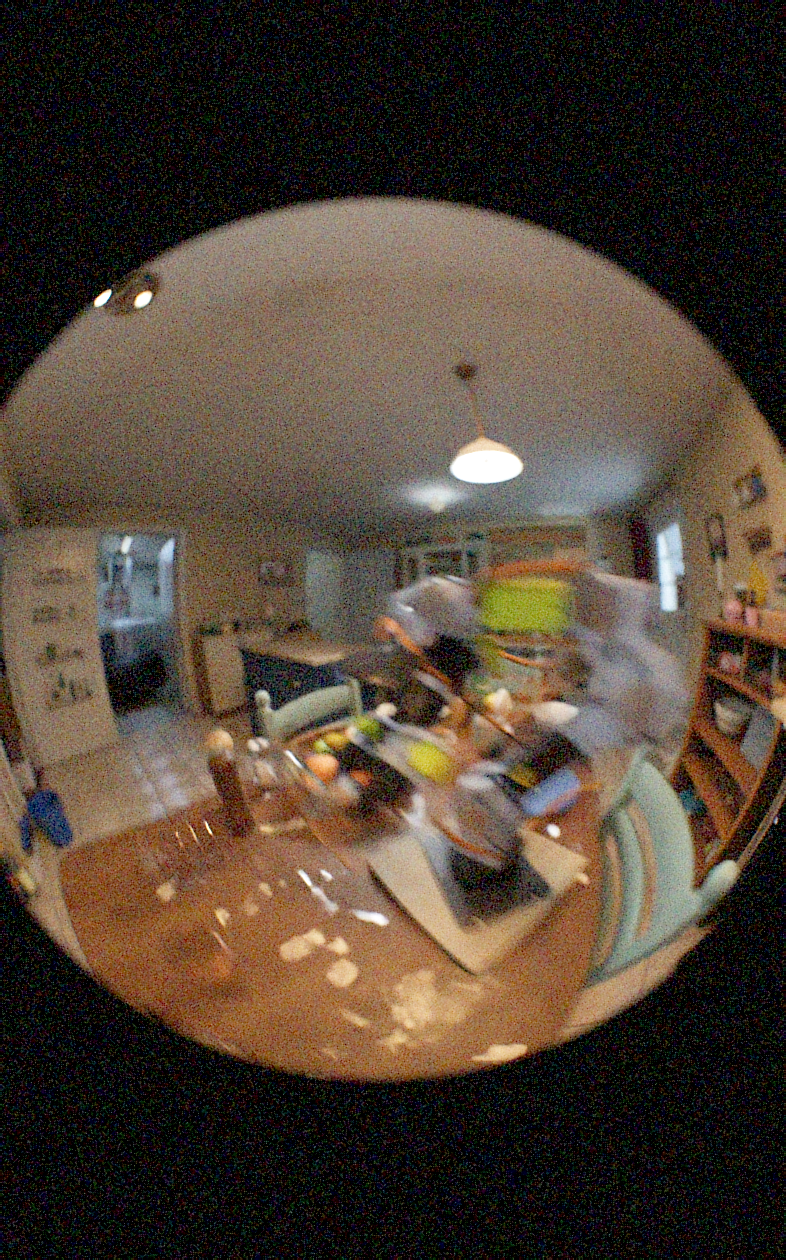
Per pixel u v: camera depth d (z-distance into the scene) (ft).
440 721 0.826
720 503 1.933
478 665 0.974
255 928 0.597
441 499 9.093
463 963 0.438
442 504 9.103
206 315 1.142
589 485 6.470
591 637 0.516
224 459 5.357
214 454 4.990
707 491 2.281
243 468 6.074
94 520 4.913
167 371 1.887
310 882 0.913
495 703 2.485
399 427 4.963
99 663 5.312
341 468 6.952
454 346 2.404
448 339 2.264
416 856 1.041
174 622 8.321
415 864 0.990
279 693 5.457
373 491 8.859
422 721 0.837
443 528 13.031
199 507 8.039
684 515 3.683
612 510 7.987
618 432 3.347
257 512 9.806
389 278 1.134
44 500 2.855
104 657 9.674
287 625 12.509
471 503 9.893
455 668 0.917
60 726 3.803
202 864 0.857
